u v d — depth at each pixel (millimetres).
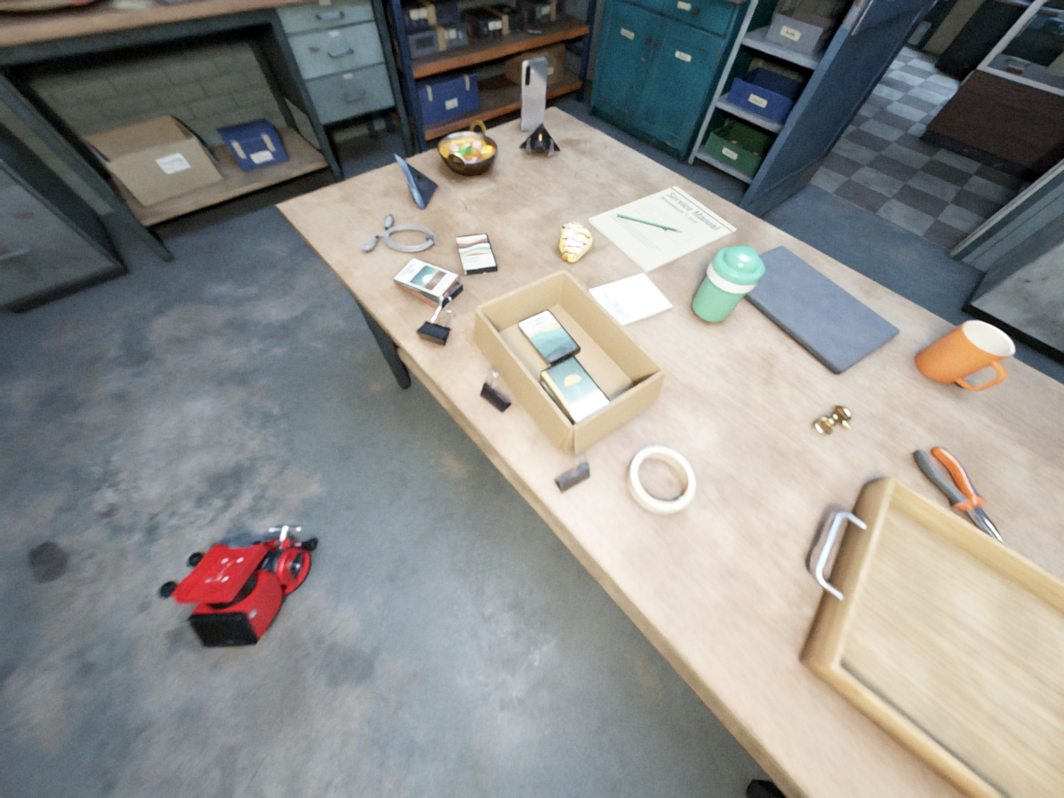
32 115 1289
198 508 1234
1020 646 459
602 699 1035
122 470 1285
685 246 841
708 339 706
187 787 901
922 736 372
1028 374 707
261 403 1449
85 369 1482
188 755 930
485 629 1105
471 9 2371
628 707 1029
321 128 1885
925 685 432
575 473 523
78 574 1117
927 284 2070
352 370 1553
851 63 1633
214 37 1827
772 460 581
